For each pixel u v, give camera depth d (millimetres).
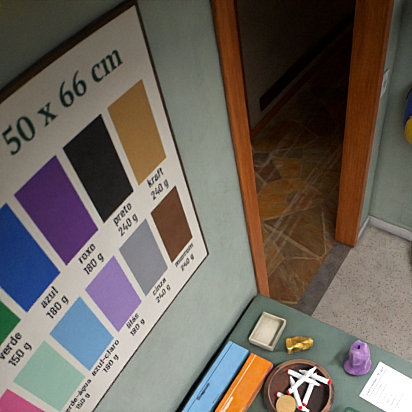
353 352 1341
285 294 2689
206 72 804
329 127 3380
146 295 956
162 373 1211
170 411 1367
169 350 1192
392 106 2103
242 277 1435
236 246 1292
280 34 2961
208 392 1368
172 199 886
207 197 1027
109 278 815
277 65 3141
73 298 747
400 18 1680
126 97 644
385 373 1431
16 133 503
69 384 836
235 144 1013
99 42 545
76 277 731
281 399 1363
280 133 3354
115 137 666
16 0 419
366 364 1378
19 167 532
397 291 2689
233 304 1465
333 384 1419
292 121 3421
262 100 3159
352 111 1964
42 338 716
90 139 621
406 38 1766
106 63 576
